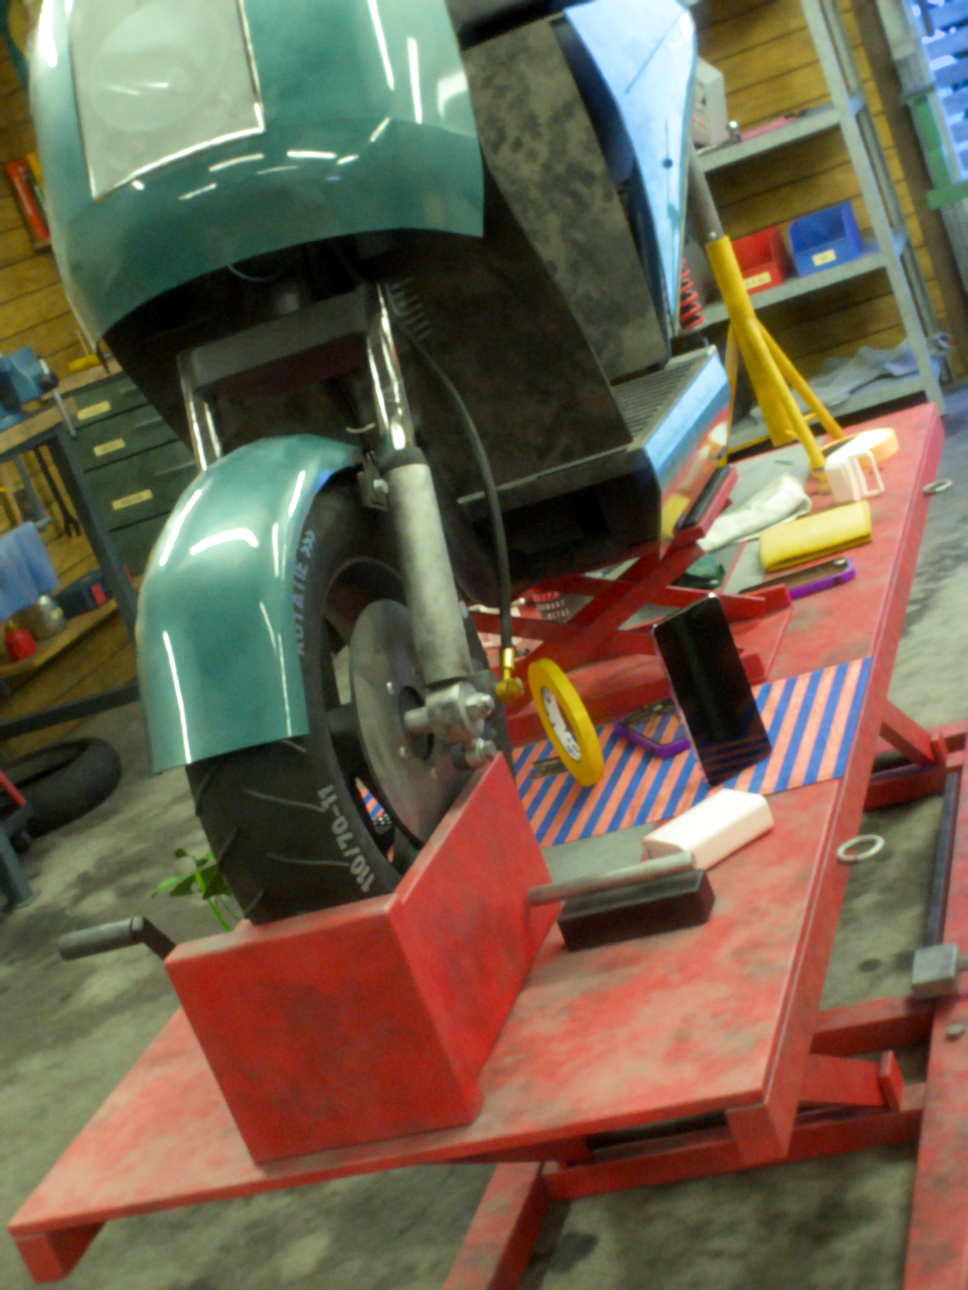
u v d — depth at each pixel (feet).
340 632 5.454
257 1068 4.557
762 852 5.296
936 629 11.729
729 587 7.902
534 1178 7.180
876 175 17.770
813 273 16.861
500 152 7.026
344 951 4.378
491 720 5.263
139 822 14.205
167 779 15.055
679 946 4.935
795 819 5.425
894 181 17.748
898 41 16.967
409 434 5.103
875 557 7.544
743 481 9.618
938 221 17.765
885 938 8.254
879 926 8.377
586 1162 7.175
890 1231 6.337
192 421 5.340
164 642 4.476
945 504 14.251
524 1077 4.579
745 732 5.891
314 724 4.498
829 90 17.620
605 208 7.076
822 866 5.145
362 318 5.144
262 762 4.437
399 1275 7.177
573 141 6.993
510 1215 6.992
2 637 17.371
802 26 17.490
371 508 5.013
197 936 11.444
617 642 6.852
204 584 4.470
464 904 4.831
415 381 5.897
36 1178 9.124
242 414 6.016
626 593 6.731
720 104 16.802
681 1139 7.082
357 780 13.192
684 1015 4.575
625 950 5.031
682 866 5.013
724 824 5.327
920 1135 6.521
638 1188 7.134
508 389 5.857
